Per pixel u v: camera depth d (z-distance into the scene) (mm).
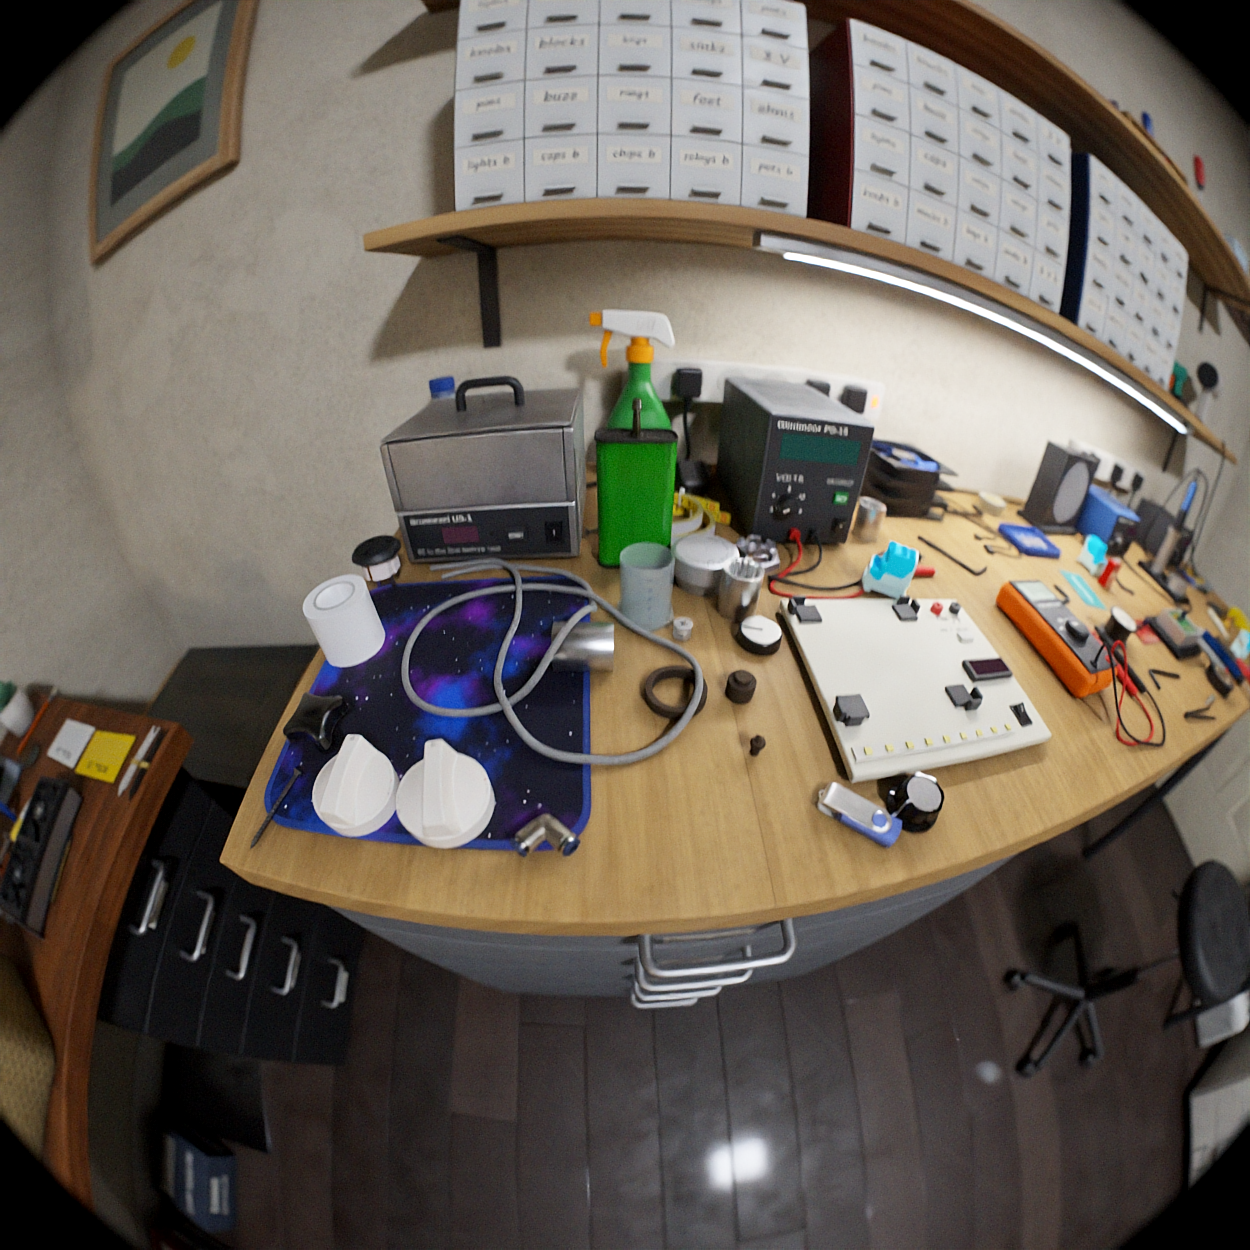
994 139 185
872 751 253
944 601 380
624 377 560
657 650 346
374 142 307
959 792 239
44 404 321
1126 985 351
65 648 476
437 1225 277
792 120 230
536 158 263
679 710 290
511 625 355
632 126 245
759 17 143
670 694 313
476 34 154
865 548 474
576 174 278
